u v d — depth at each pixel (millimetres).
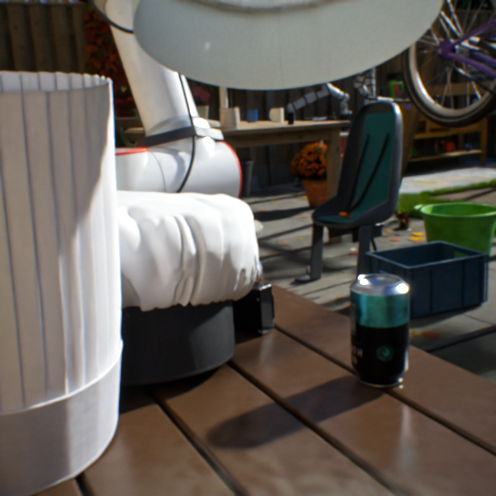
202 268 584
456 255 3158
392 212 2860
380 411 566
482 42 1705
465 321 2407
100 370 490
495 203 4820
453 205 3435
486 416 547
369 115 3005
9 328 420
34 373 440
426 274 2438
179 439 539
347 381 630
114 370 512
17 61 5273
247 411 581
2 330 420
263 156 6533
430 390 601
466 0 8273
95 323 468
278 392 615
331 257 3495
